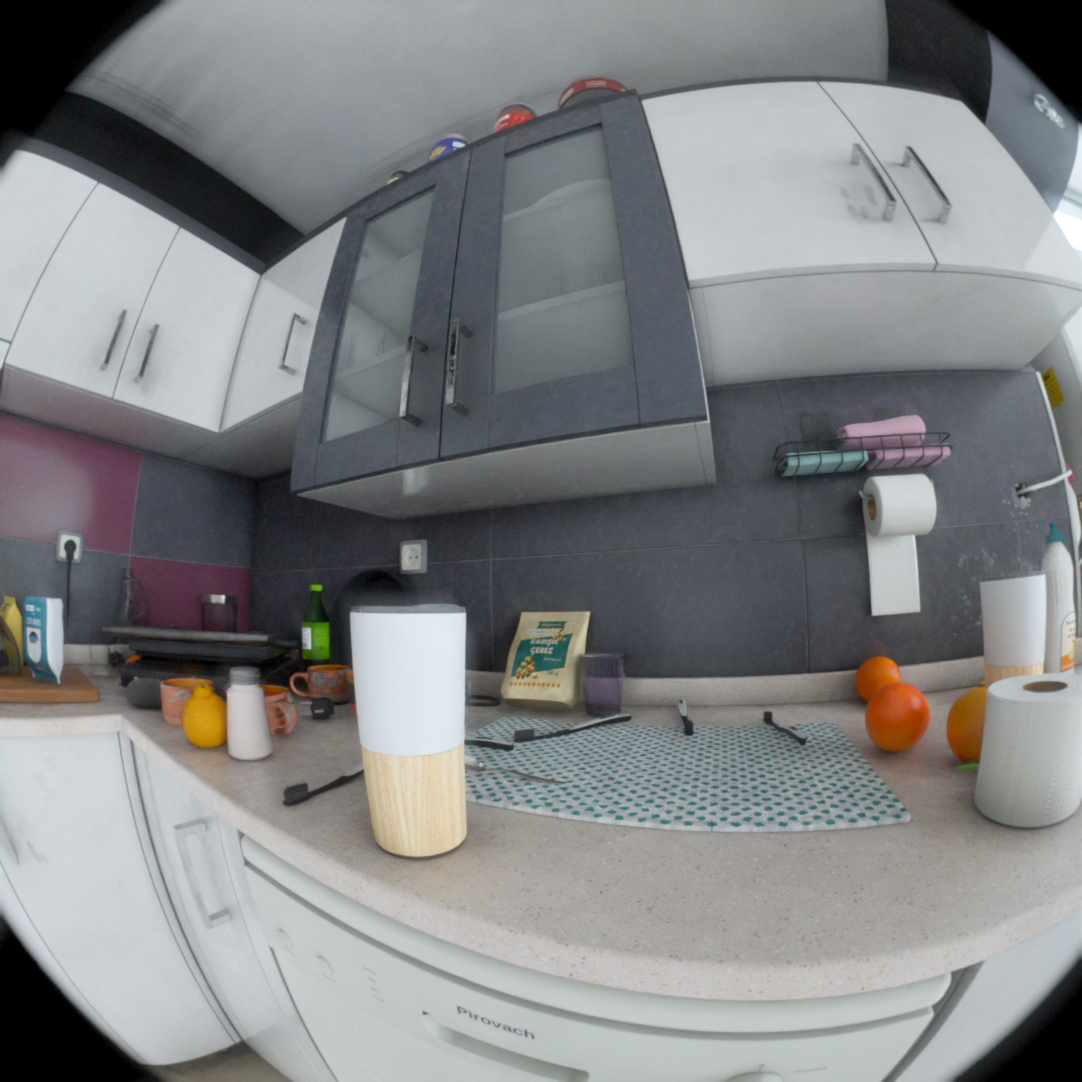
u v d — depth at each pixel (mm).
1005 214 314
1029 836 143
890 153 391
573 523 861
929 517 535
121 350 624
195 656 642
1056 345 509
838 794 305
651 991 154
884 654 618
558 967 174
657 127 545
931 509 530
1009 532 541
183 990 326
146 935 333
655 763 449
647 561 798
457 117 1009
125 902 332
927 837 204
